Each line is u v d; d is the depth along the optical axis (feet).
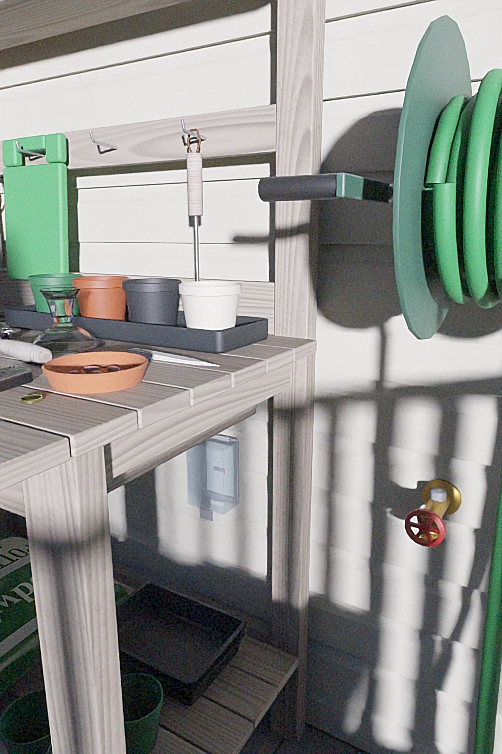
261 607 3.937
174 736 3.029
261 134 2.944
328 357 3.243
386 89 2.761
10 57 4.034
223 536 3.979
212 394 2.207
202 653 3.530
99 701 1.957
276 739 3.823
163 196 3.625
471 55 2.541
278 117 2.875
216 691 3.325
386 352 3.056
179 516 4.165
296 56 2.758
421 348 2.952
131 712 3.090
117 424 1.759
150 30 3.382
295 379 3.162
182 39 3.282
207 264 3.541
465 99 1.901
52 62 3.838
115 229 3.873
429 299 2.156
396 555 3.295
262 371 2.539
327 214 3.058
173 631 3.726
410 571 3.309
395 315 2.986
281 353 2.695
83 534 1.784
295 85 2.792
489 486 2.926
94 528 1.824
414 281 1.932
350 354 3.168
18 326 3.391
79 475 1.736
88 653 1.895
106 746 2.022
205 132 3.115
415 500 3.156
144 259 3.800
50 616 1.967
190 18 3.227
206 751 2.951
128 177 3.714
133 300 2.992
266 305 3.155
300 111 2.808
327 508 3.475
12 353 2.529
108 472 1.988
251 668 3.500
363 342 3.113
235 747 2.965
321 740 3.814
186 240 3.581
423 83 1.724
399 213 1.684
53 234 3.683
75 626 1.900
